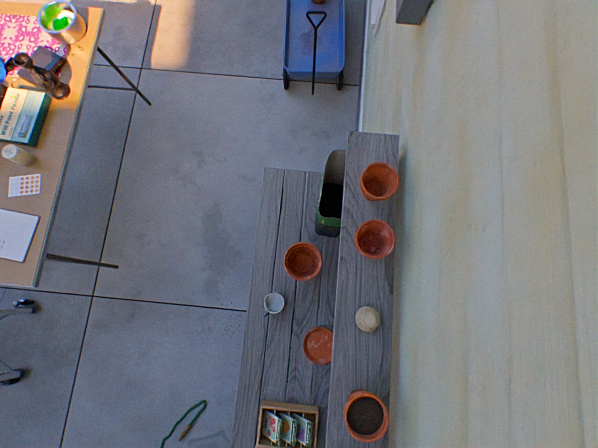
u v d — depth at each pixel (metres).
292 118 2.407
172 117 2.415
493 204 0.527
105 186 2.312
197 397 2.036
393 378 0.957
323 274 1.350
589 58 0.358
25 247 1.476
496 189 0.523
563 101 0.386
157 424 2.007
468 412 0.532
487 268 0.524
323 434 1.232
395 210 0.992
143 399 2.035
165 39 2.547
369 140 1.037
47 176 1.547
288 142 2.370
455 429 0.580
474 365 0.530
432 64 0.873
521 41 0.487
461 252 0.622
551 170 0.406
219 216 2.264
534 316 0.408
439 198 0.754
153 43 2.540
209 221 2.257
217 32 2.557
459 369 0.588
